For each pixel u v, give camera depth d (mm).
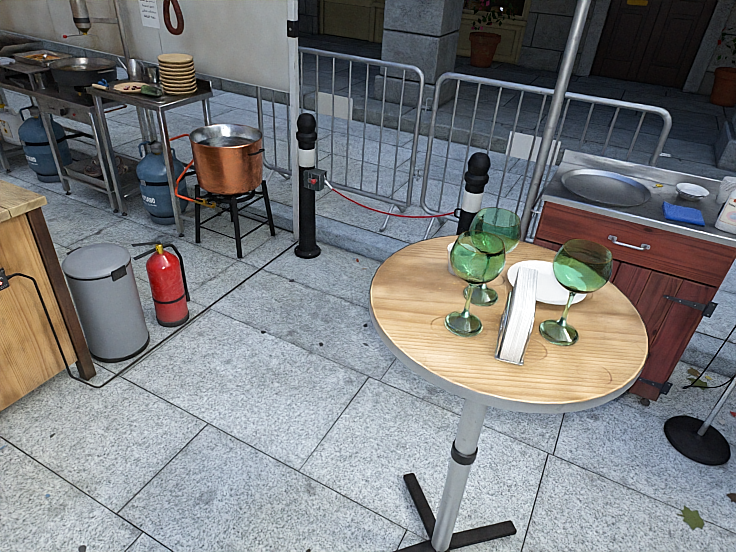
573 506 1912
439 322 1062
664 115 2457
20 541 1694
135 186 3666
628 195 2093
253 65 2950
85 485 1870
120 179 3590
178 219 3278
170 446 2027
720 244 1850
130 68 3206
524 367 964
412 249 1303
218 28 2942
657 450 2149
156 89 2958
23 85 3442
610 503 1932
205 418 2150
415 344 1000
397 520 1826
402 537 1778
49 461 1943
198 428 2106
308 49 3183
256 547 1719
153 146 3255
